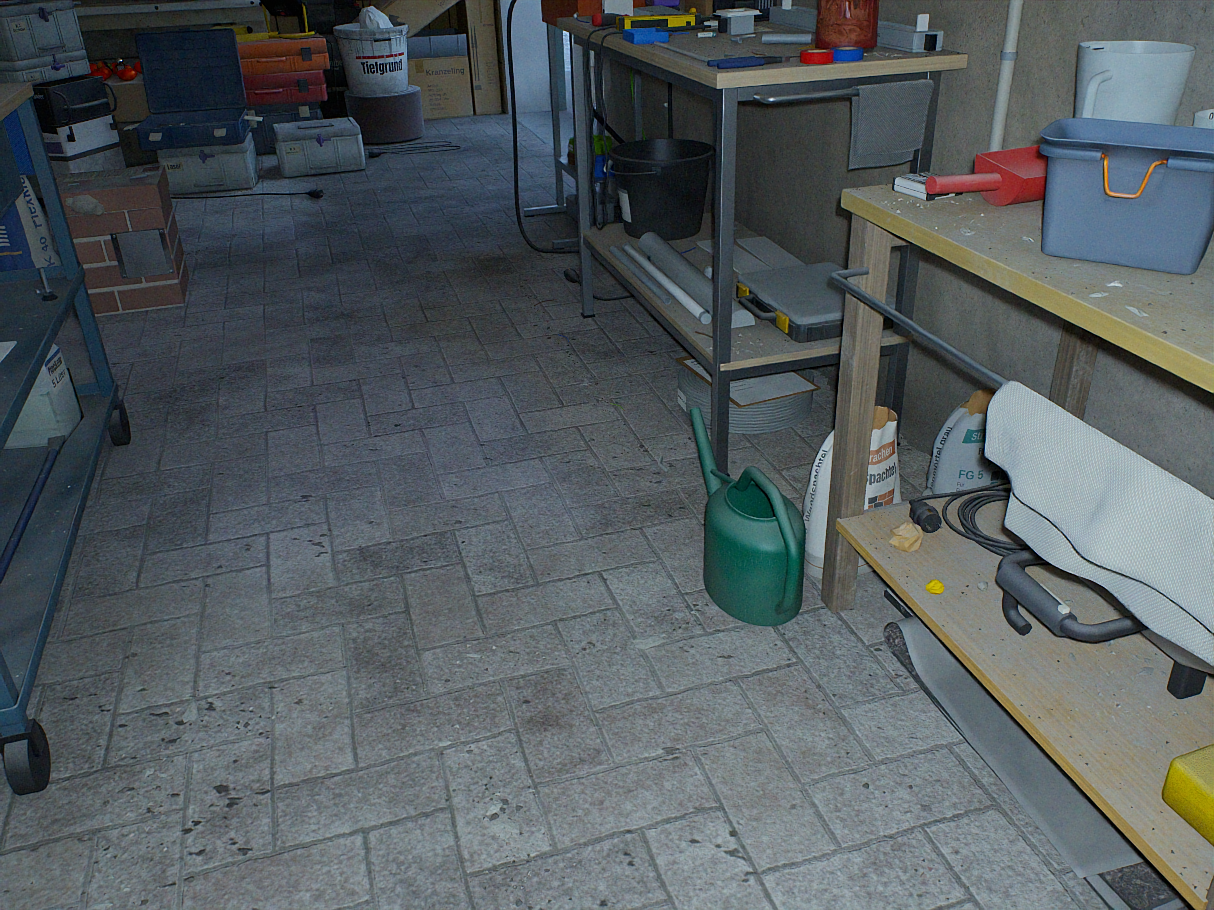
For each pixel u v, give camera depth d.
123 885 1.357
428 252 3.817
